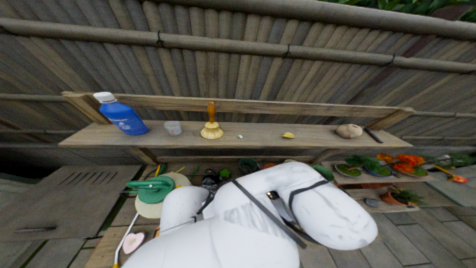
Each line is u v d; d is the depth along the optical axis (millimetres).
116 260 408
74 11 323
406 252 1031
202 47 396
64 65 432
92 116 376
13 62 418
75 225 497
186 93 552
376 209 971
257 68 473
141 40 371
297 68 479
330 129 500
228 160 779
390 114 465
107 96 269
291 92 574
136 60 433
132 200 573
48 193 578
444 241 1117
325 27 379
